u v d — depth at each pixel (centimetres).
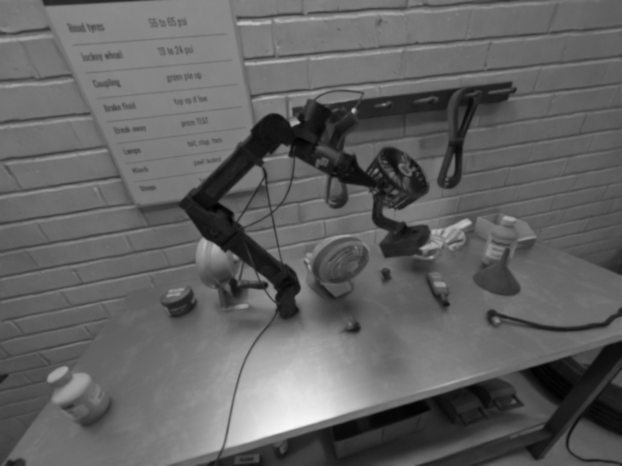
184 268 90.0
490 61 78.1
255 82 68.1
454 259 85.5
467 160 93.1
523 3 72.4
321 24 65.1
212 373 55.9
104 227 77.7
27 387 100.5
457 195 99.7
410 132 83.6
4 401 101.5
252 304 75.8
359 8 65.2
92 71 59.7
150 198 75.7
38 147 65.0
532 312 61.3
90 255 80.9
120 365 60.7
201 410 48.8
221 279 69.8
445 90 77.9
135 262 85.1
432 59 74.5
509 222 71.6
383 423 99.3
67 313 88.9
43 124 63.0
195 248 87.3
